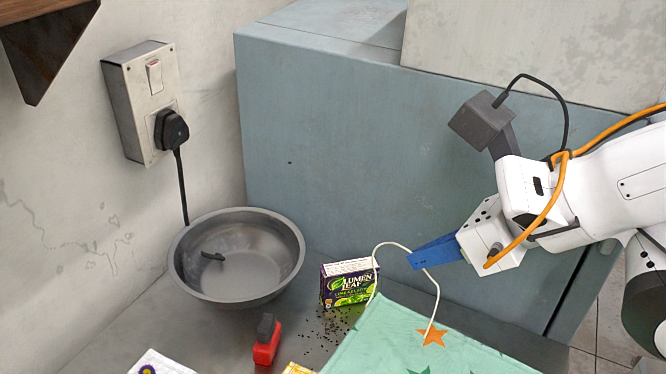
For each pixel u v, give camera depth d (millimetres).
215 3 743
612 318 1776
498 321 722
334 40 704
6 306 563
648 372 747
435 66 609
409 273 828
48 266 601
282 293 750
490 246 502
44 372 646
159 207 764
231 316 710
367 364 652
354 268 699
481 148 487
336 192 801
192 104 764
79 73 560
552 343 694
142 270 772
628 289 417
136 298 779
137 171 695
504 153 496
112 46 592
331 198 814
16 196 533
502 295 763
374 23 777
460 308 740
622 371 1596
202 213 881
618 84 528
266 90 750
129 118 615
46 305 616
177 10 674
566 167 465
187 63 725
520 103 587
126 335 676
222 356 655
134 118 606
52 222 587
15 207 536
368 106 684
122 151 657
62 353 666
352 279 701
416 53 611
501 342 692
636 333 406
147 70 600
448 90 619
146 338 673
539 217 436
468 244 516
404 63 625
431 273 805
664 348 386
